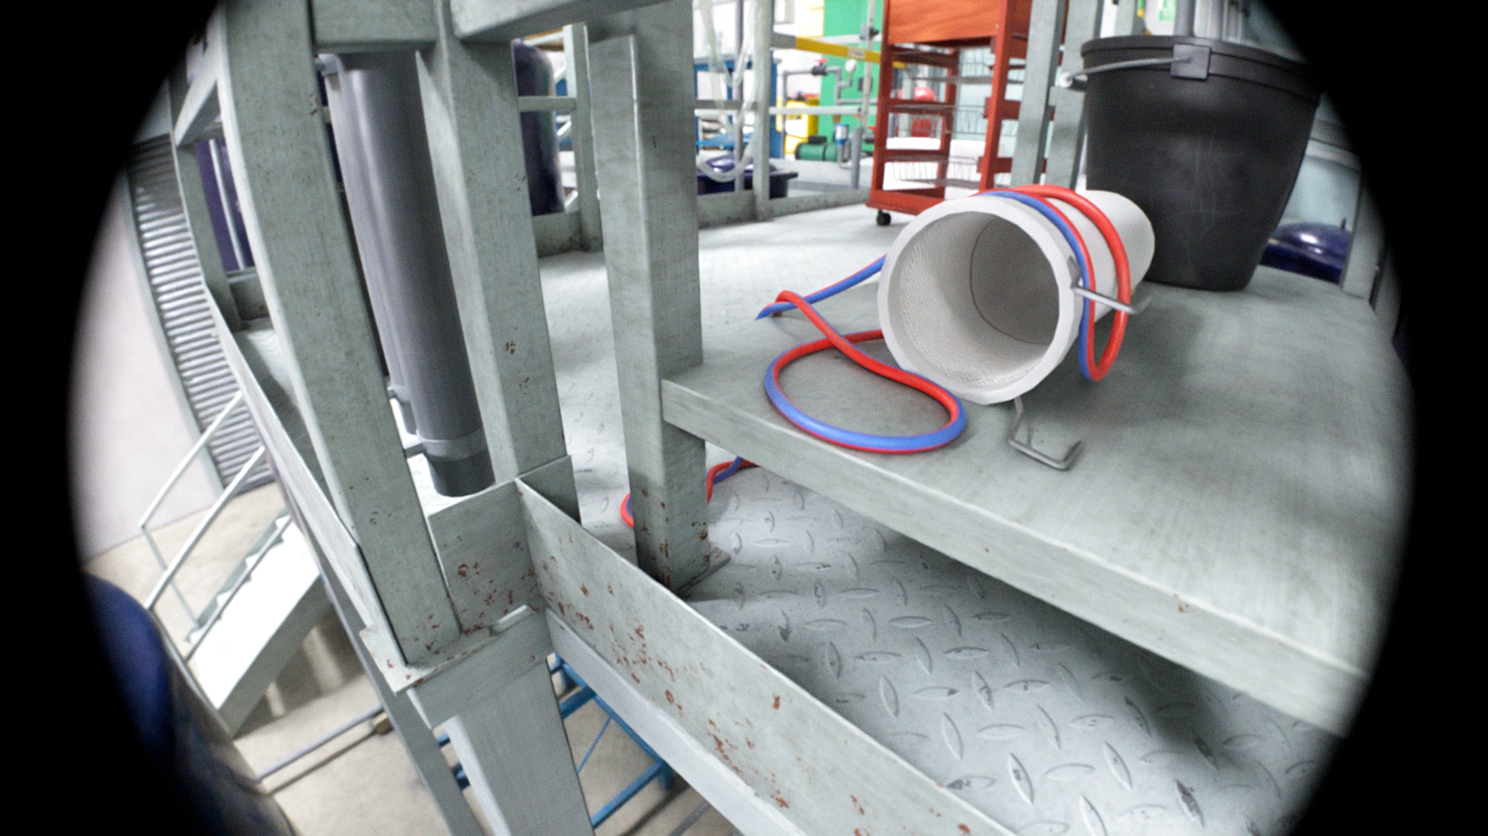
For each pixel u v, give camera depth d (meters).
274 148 0.226
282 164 0.230
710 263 1.412
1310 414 0.302
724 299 1.127
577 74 1.349
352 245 0.693
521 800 0.483
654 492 0.382
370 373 0.289
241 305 1.032
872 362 0.346
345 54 0.291
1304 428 0.286
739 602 0.418
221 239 1.202
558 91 5.924
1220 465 0.253
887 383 0.334
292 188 0.237
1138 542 0.206
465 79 0.276
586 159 1.445
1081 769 0.299
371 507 0.311
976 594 0.424
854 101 3.371
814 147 3.656
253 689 3.099
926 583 0.435
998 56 1.392
